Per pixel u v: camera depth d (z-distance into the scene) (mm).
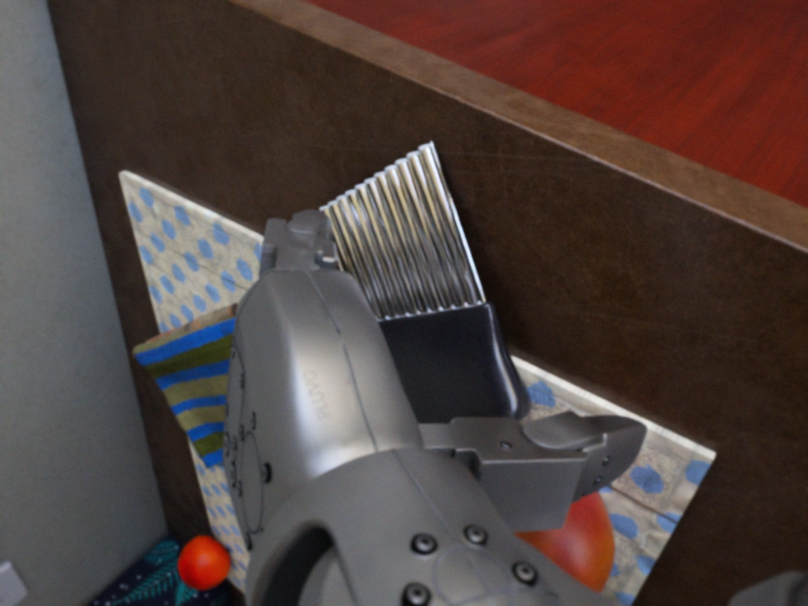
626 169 214
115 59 362
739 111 389
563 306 257
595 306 247
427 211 266
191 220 391
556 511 181
